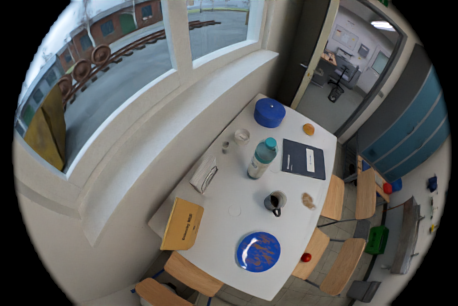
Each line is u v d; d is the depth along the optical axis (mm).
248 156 722
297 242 507
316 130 851
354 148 1612
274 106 802
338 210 838
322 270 888
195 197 602
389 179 954
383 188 945
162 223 526
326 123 1944
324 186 650
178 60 296
